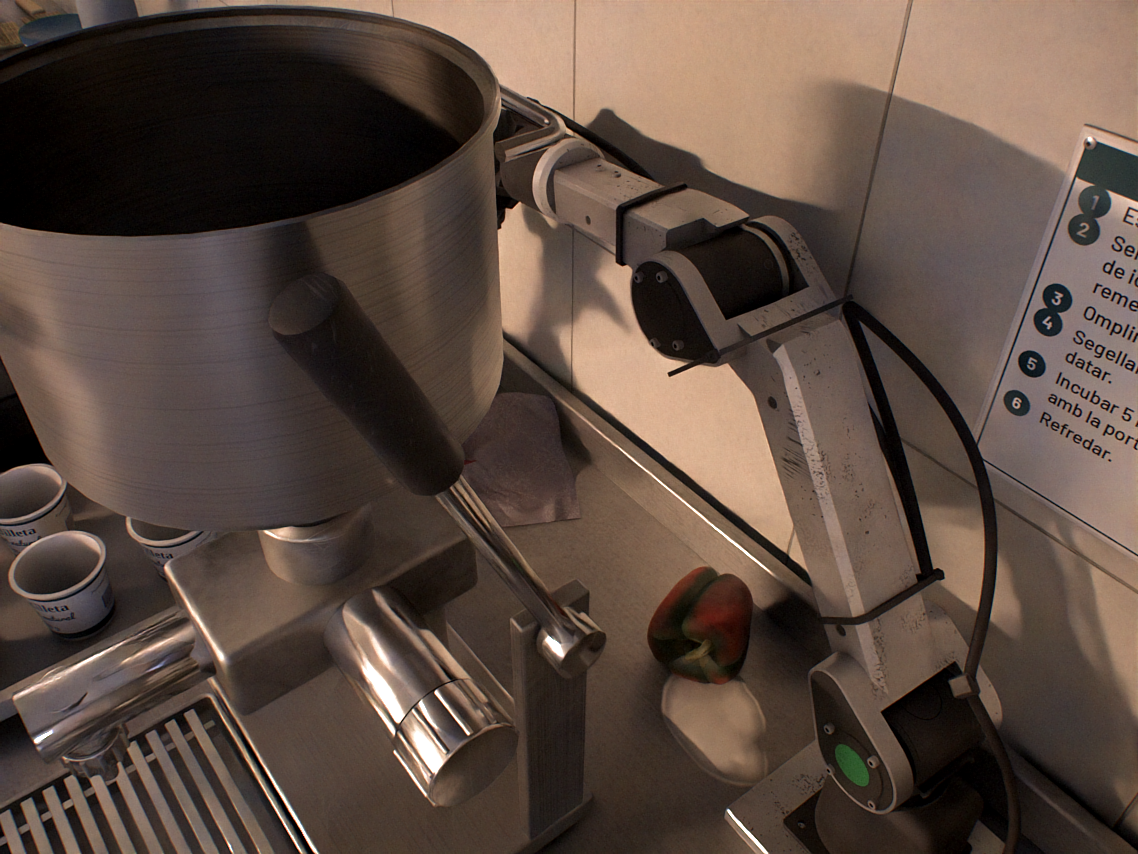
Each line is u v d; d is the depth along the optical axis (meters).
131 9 1.434
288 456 0.390
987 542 0.564
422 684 0.507
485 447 0.930
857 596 0.549
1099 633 0.595
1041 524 0.597
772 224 0.584
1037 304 0.534
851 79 0.578
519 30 0.820
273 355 0.359
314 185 0.549
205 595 0.548
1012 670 0.665
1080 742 0.642
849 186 0.611
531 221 0.925
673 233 0.573
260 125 0.524
